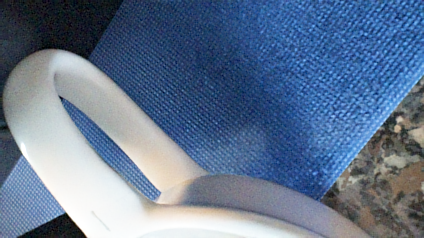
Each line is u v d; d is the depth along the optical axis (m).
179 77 0.147
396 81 0.120
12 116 0.079
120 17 0.158
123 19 0.157
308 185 0.127
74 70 0.096
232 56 0.140
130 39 0.156
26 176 0.171
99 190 0.077
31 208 0.169
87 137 0.161
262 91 0.135
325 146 0.126
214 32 0.143
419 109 0.120
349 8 0.126
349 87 0.124
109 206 0.078
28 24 0.112
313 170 0.127
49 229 0.090
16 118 0.078
